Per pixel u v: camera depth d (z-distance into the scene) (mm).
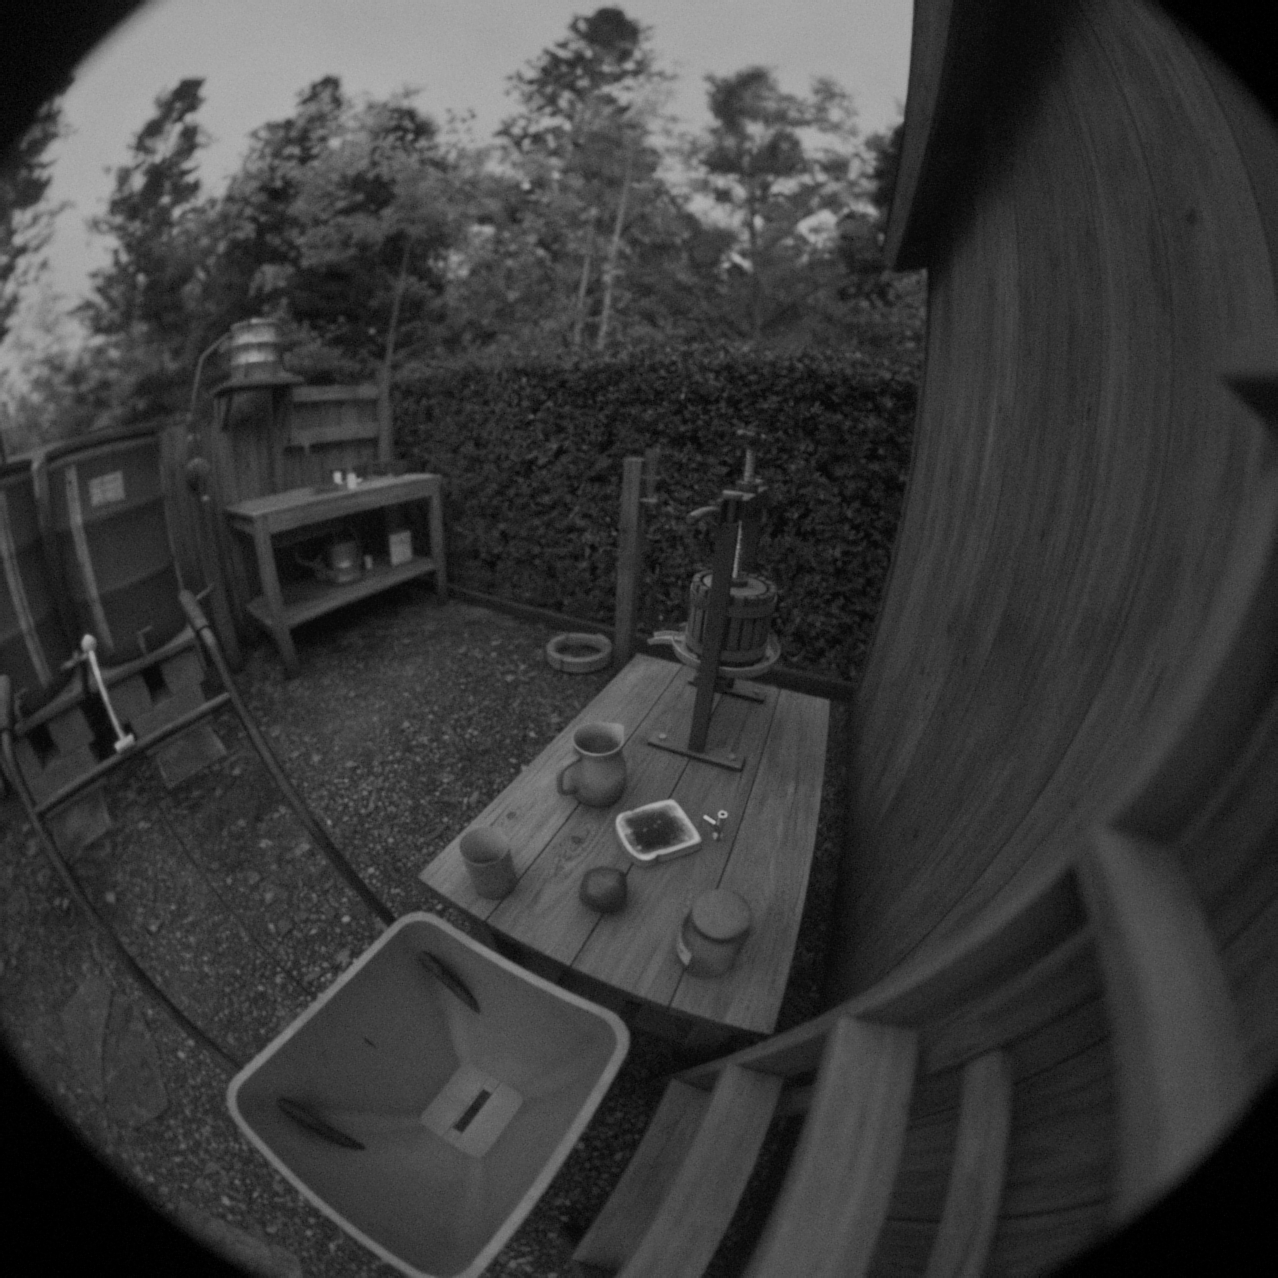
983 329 666
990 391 654
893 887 648
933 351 1131
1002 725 468
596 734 762
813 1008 717
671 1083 416
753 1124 243
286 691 1638
